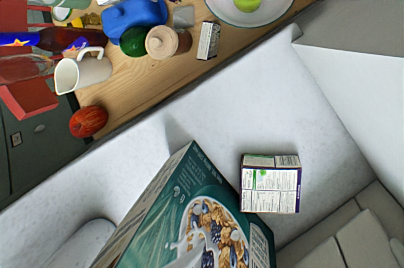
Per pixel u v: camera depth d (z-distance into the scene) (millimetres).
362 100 106
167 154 210
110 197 194
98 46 343
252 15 392
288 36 246
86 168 201
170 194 128
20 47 327
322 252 148
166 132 217
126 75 380
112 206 191
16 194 606
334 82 146
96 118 319
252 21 378
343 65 104
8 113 674
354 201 191
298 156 206
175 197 129
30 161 658
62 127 816
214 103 226
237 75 234
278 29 1006
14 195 603
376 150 137
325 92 212
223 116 223
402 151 86
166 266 92
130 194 196
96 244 166
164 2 418
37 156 678
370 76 79
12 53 310
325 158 212
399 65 54
